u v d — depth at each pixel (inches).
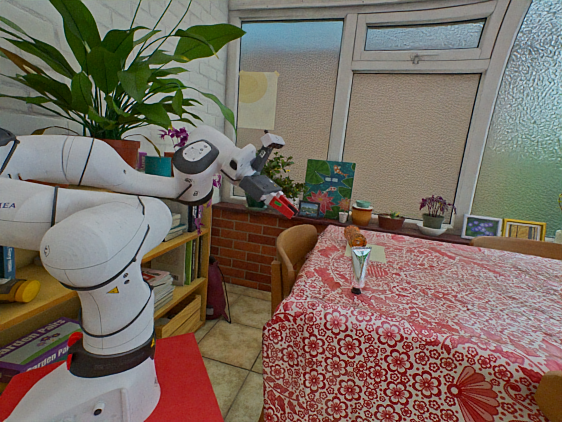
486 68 71.36
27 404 20.32
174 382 25.42
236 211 87.10
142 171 48.44
